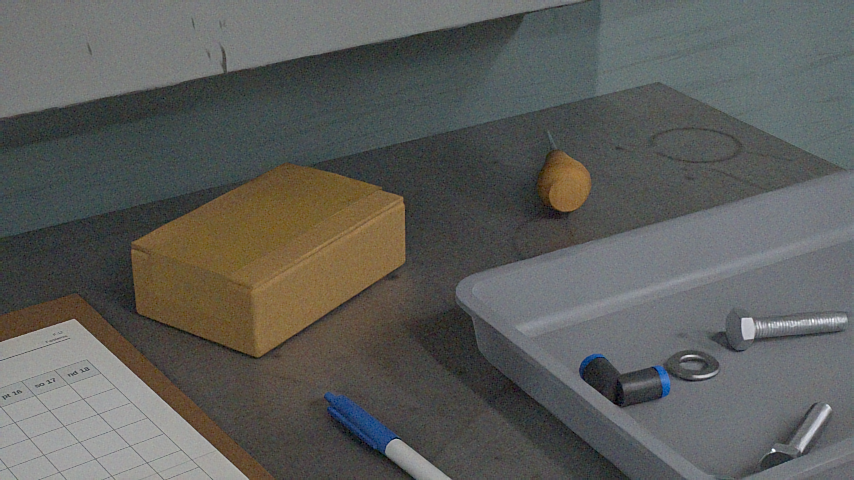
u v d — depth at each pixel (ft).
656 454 1.937
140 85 2.090
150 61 2.084
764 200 2.609
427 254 2.695
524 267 2.396
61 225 2.815
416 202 2.889
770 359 2.345
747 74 3.608
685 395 2.256
